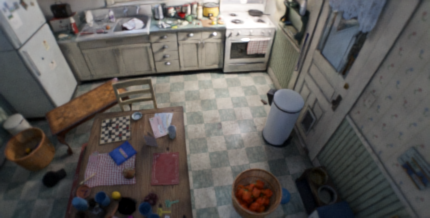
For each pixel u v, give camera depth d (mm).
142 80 2102
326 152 2201
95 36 2806
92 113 2403
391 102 1361
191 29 2990
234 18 3249
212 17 3168
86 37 2791
